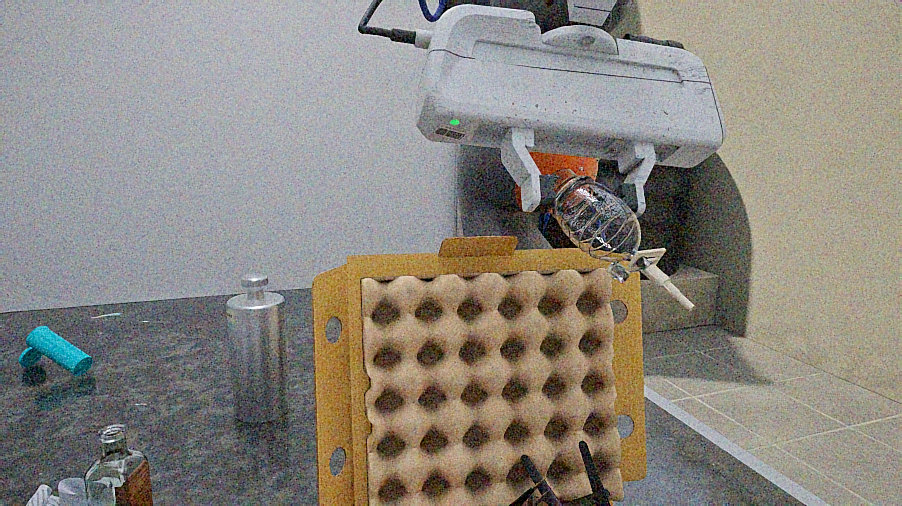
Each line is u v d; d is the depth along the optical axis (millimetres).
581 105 348
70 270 1277
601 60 368
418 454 488
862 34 2501
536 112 338
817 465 1985
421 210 1532
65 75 1201
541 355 522
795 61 2806
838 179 2639
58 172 1231
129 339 1109
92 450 736
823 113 2688
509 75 343
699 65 384
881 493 1837
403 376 487
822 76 2682
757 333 3110
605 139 370
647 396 914
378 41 1405
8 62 1163
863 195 2537
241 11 1289
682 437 789
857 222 2569
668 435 793
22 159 1205
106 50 1217
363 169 1456
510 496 502
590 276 541
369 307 485
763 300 3061
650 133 355
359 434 506
